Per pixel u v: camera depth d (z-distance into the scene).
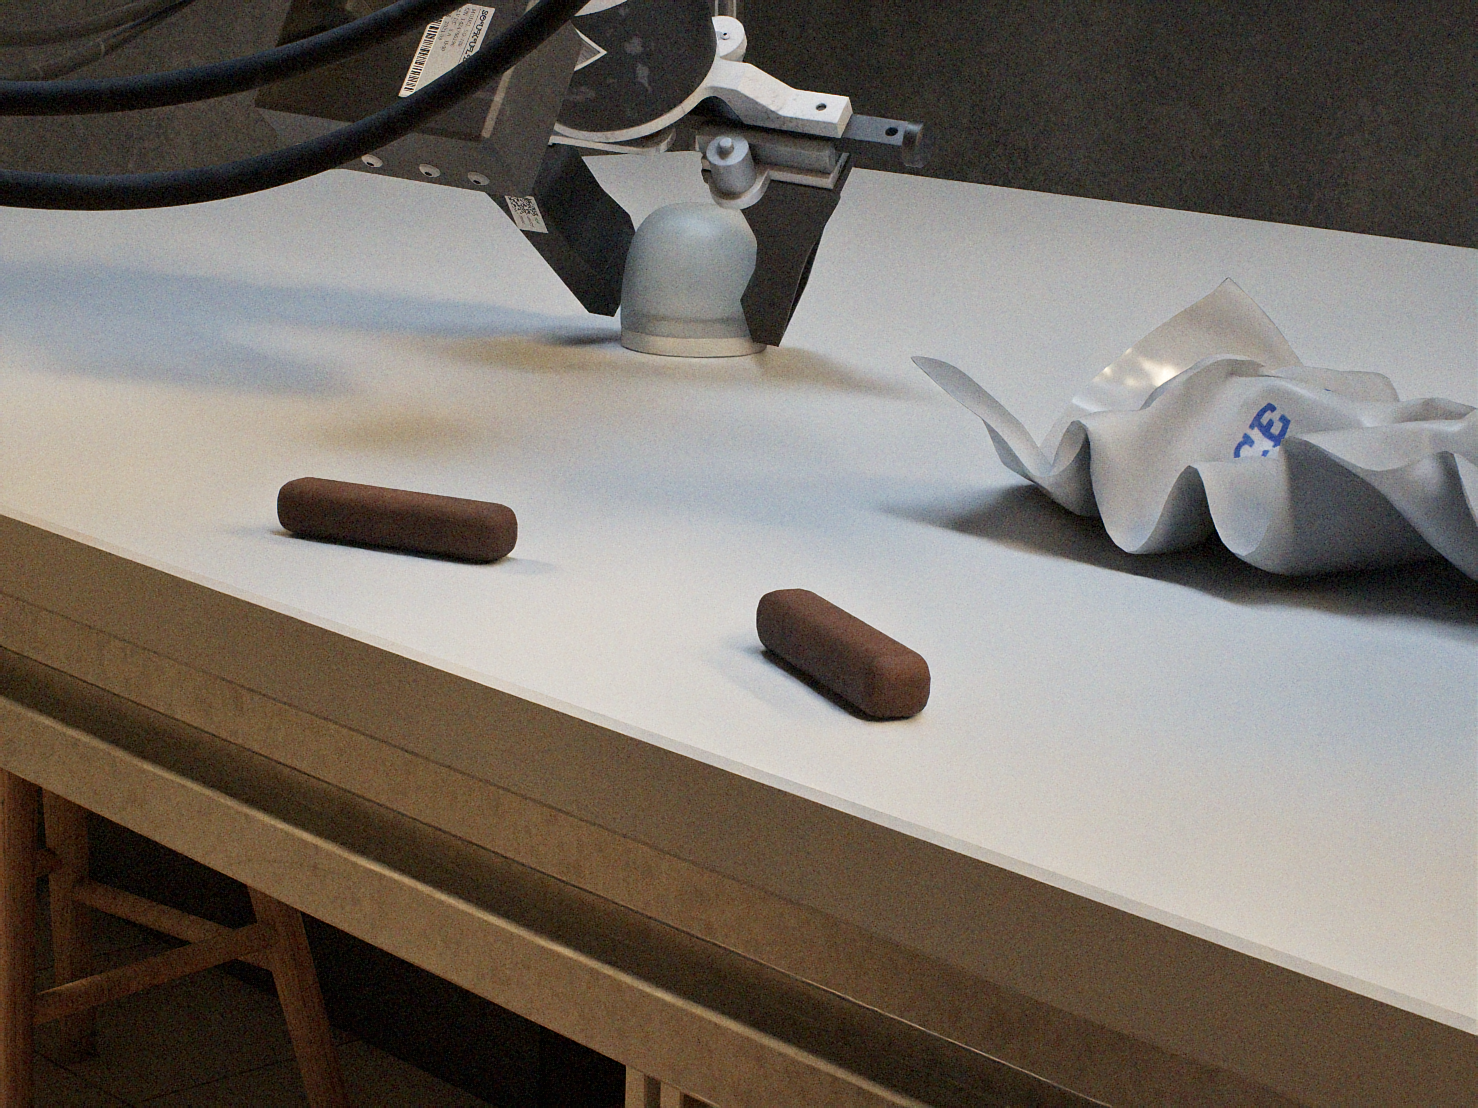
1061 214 1.353
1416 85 1.281
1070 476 0.670
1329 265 1.199
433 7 0.378
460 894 0.598
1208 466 0.644
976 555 0.673
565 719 0.545
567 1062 2.350
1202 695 0.562
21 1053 2.028
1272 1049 0.431
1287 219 1.341
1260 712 0.552
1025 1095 0.499
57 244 1.155
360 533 0.662
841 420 0.833
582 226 0.939
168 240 1.176
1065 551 0.679
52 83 0.363
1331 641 0.605
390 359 0.913
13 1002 2.025
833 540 0.684
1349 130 1.310
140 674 0.676
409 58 0.746
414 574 0.640
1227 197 1.364
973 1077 0.507
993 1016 0.486
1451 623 0.623
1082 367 0.934
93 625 0.668
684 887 0.541
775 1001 0.543
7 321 0.965
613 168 1.501
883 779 0.505
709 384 0.884
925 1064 0.516
